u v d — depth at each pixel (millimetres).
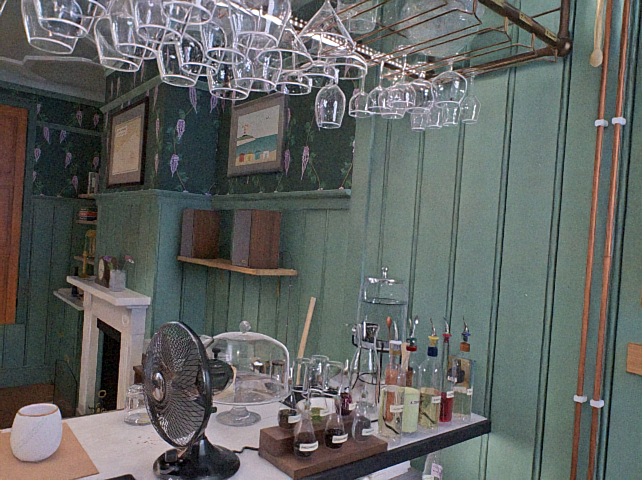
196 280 3097
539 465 1446
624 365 1282
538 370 1458
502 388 1544
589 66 1386
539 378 1458
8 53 3912
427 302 1786
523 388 1491
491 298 1589
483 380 1596
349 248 2100
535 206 1489
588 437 1342
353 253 2079
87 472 1053
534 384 1465
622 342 1288
